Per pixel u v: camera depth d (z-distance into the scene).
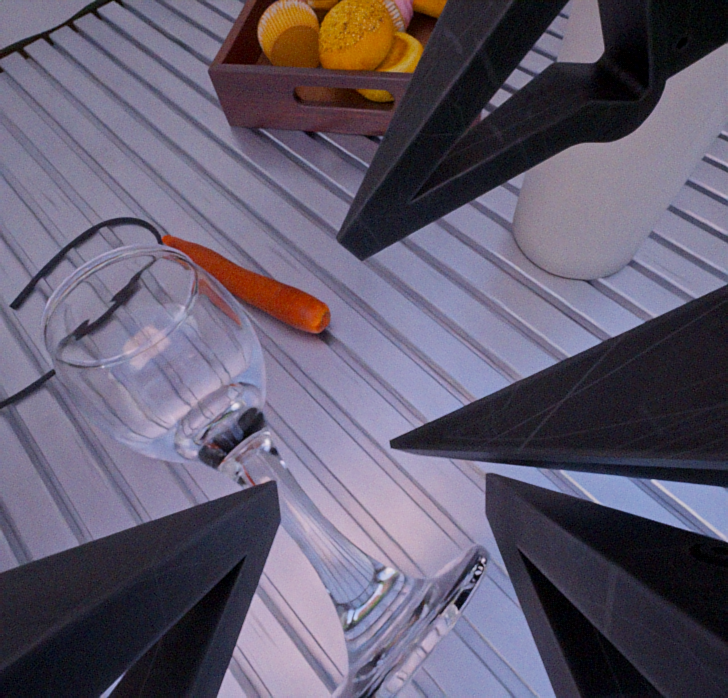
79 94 0.513
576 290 0.349
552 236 0.326
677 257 0.355
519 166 0.103
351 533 0.285
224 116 0.474
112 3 0.597
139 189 0.436
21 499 0.311
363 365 0.343
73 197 0.456
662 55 0.090
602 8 0.095
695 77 0.207
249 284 0.346
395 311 0.353
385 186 0.096
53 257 0.400
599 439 0.053
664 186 0.268
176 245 0.380
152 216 0.419
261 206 0.413
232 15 0.561
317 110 0.429
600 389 0.054
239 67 0.410
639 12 0.084
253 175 0.432
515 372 0.325
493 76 0.083
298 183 0.422
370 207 0.099
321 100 0.444
